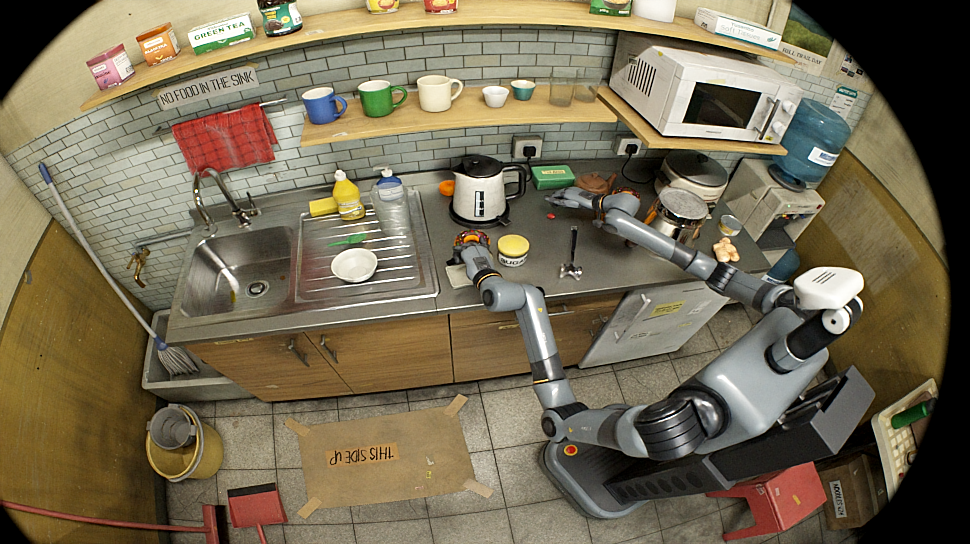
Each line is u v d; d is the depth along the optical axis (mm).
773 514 1064
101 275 1511
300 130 1158
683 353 1921
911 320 1125
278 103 1049
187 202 1326
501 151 1356
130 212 1293
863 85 946
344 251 1206
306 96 954
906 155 943
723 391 573
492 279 963
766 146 943
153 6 627
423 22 681
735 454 667
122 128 963
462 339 1403
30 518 714
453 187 1363
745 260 1207
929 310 1004
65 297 1250
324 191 1400
